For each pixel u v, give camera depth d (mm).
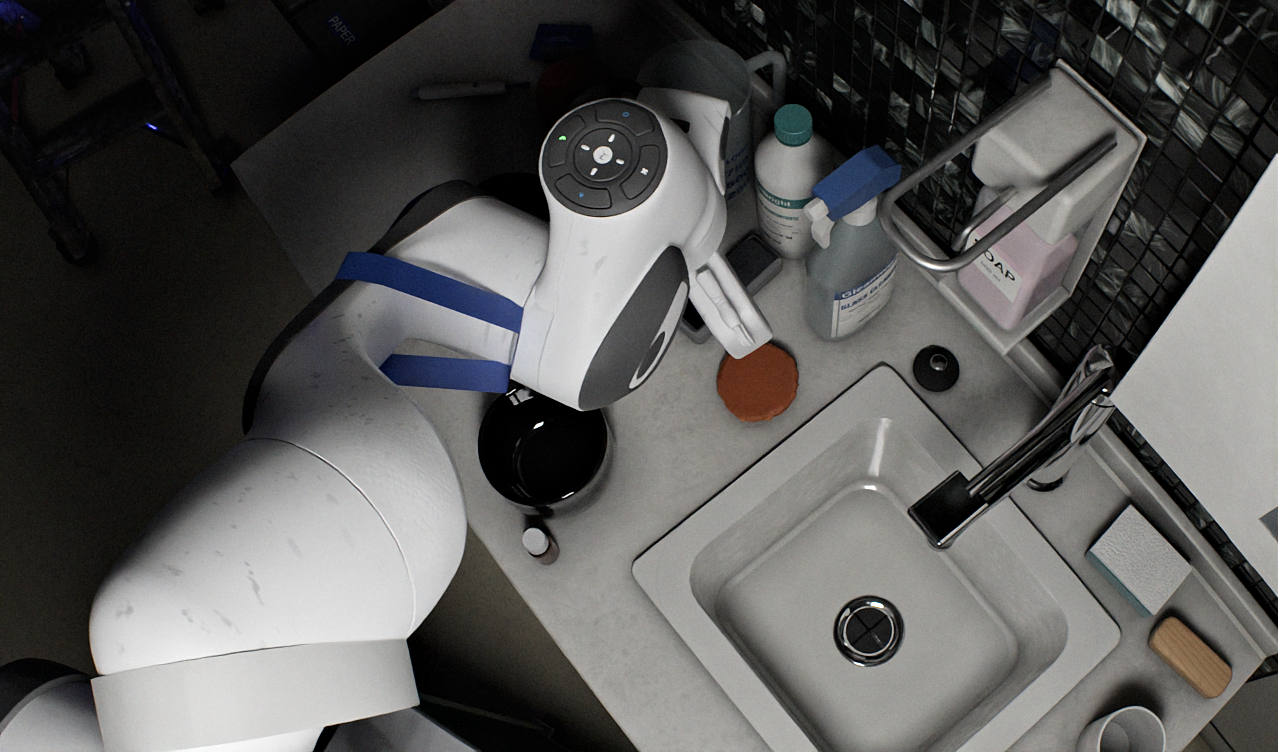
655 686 962
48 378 2202
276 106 2370
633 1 1240
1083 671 901
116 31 2575
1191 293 508
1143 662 905
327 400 441
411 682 419
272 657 349
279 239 1186
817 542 1139
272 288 2190
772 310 1076
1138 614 922
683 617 969
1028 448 714
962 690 1063
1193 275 691
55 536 2059
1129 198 705
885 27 849
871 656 1088
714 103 708
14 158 1991
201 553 353
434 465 440
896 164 838
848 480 1141
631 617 987
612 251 577
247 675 340
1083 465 979
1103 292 822
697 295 758
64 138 2075
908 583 1110
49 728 358
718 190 694
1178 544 929
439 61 1245
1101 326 857
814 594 1120
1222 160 586
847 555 1130
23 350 2241
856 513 1144
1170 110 602
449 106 1218
